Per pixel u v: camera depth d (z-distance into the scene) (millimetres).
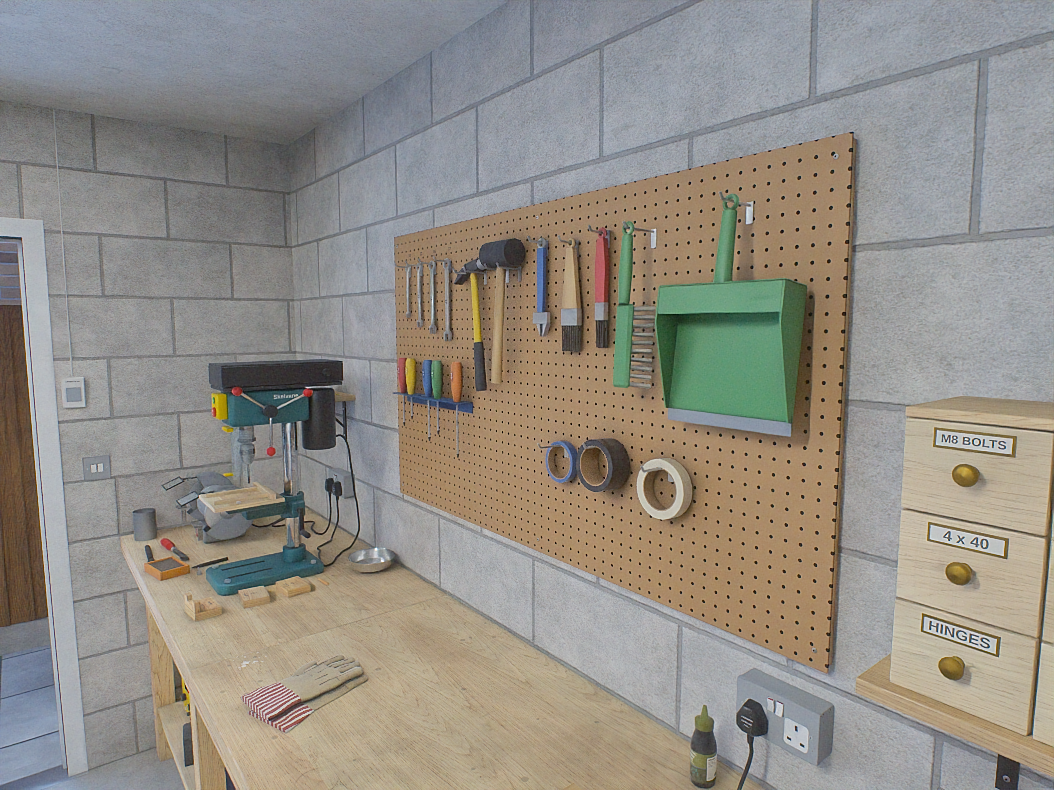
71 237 2312
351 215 2296
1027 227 779
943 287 855
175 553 2225
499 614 1730
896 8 875
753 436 1066
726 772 1154
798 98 993
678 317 1127
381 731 1276
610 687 1411
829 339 955
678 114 1170
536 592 1596
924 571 727
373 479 2298
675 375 1124
